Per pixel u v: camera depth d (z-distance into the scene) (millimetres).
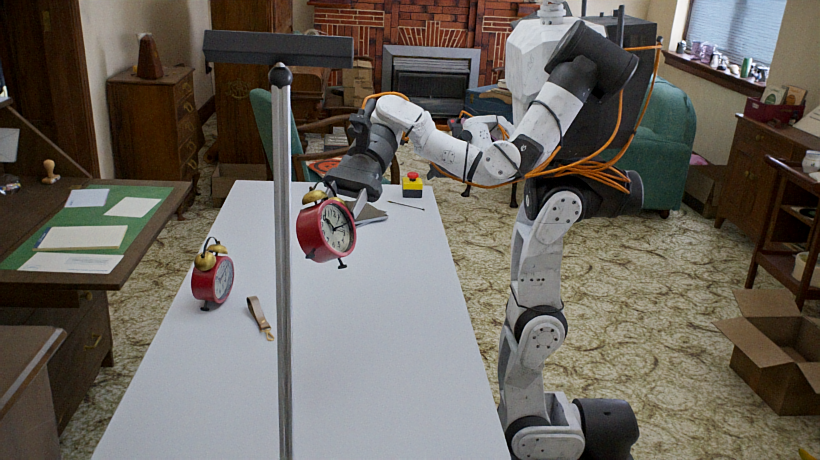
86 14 3579
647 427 2550
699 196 4667
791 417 2657
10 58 4226
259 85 4430
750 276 3461
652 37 1568
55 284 1715
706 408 2678
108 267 1801
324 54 813
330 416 1315
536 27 1594
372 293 1784
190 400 1339
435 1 6286
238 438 1245
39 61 3683
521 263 1801
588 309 3369
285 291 936
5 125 2349
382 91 6511
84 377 2428
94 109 3711
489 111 4546
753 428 2581
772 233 3864
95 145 3687
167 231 3975
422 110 1479
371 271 1902
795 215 3674
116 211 2157
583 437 1987
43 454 614
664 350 3055
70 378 2309
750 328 2786
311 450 1226
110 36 3924
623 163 4359
